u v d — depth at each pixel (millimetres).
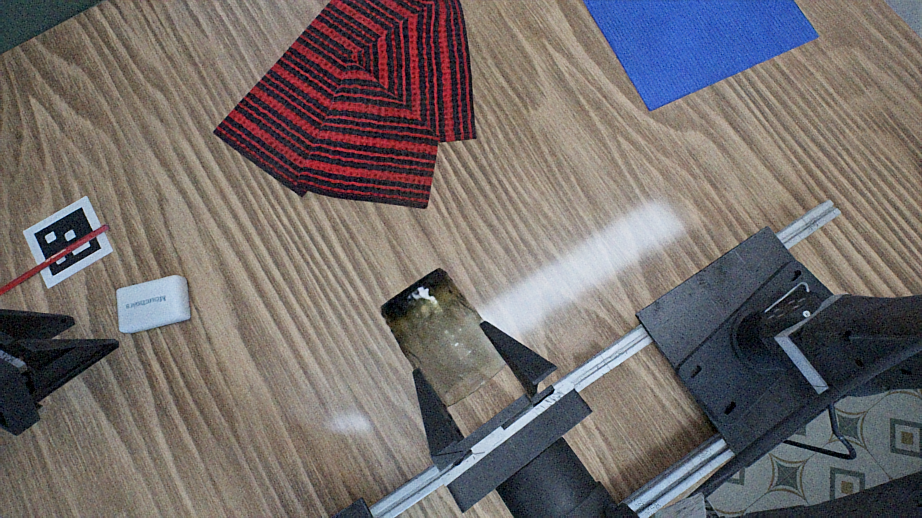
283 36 641
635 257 563
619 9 637
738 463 227
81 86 629
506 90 616
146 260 574
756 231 568
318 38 636
